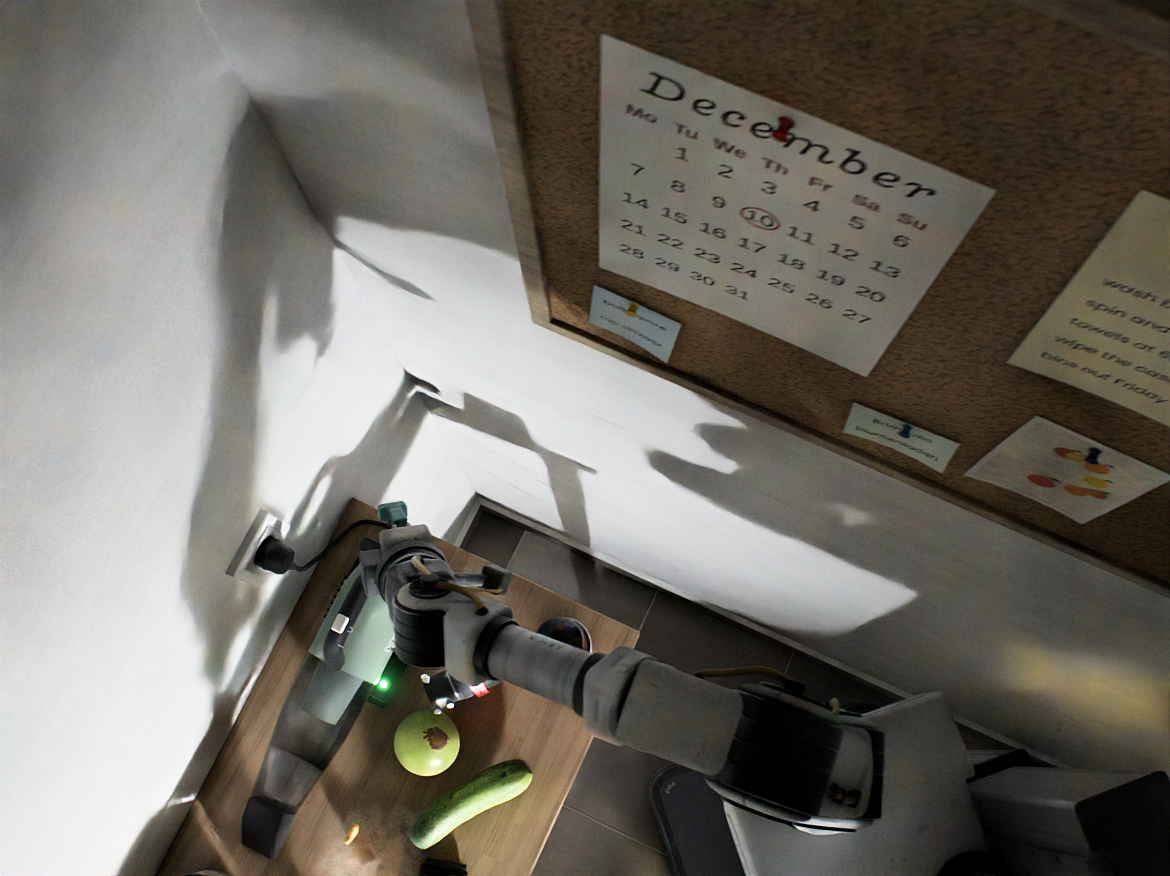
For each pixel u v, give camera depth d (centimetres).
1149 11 37.2
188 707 123.3
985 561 109.7
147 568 100.7
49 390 76.0
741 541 150.9
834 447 93.3
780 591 171.0
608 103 59.7
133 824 121.7
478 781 131.9
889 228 58.8
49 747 96.4
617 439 130.5
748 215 64.2
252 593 127.8
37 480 78.9
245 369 103.1
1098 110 43.5
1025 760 124.2
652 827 209.1
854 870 111.8
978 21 42.2
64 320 74.4
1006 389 70.2
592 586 222.4
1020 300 59.6
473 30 58.2
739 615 210.6
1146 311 54.5
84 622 93.6
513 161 70.6
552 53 58.0
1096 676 131.9
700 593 207.2
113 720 106.5
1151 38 38.1
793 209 61.4
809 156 55.9
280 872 133.7
